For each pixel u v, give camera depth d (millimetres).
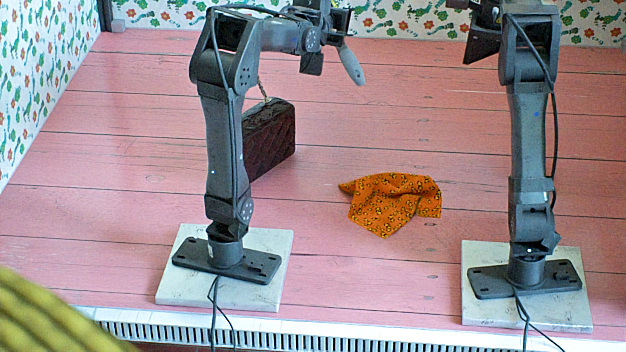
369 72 2444
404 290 1795
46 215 1988
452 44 2558
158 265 1859
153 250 1895
